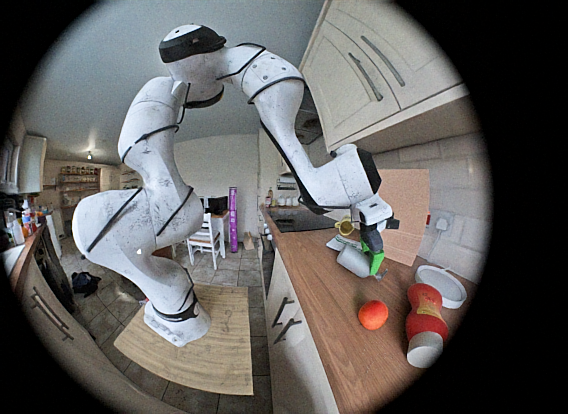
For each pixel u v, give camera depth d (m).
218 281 1.159
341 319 0.072
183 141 2.258
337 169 0.139
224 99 1.056
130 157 0.096
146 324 0.100
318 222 0.693
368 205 0.135
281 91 0.105
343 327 0.055
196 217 0.191
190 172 2.328
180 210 0.158
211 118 1.506
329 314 0.095
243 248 2.112
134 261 0.081
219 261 1.629
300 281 0.216
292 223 0.720
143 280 0.087
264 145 1.577
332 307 0.107
